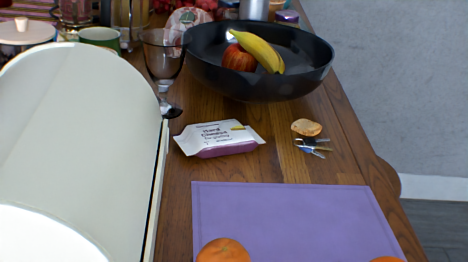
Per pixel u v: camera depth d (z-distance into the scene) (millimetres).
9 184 513
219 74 1030
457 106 2363
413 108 2359
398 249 764
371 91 2317
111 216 562
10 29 991
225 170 900
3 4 1478
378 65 2267
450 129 2410
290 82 1028
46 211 501
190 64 1084
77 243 508
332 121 1084
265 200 836
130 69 835
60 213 508
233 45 1181
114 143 656
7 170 530
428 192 2532
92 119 662
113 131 673
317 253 742
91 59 790
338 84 1245
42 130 602
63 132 612
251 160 933
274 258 726
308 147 979
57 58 784
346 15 2170
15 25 1011
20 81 724
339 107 1142
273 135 1015
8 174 525
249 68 1171
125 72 815
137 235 607
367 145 1013
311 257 734
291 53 1257
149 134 772
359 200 857
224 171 897
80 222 517
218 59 1239
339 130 1054
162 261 705
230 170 901
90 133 636
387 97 2332
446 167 2495
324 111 1119
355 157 972
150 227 649
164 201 814
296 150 975
